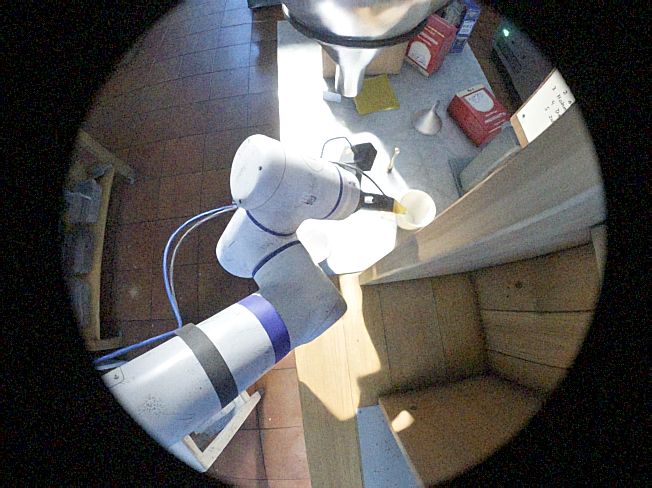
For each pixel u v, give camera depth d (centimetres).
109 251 149.1
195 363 22.0
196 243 151.7
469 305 61.0
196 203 159.1
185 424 19.5
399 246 24.8
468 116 70.8
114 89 190.3
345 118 76.0
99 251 127.0
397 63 77.0
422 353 57.8
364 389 55.5
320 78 80.6
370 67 77.9
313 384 55.7
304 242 60.3
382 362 57.2
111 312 138.3
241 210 36.5
